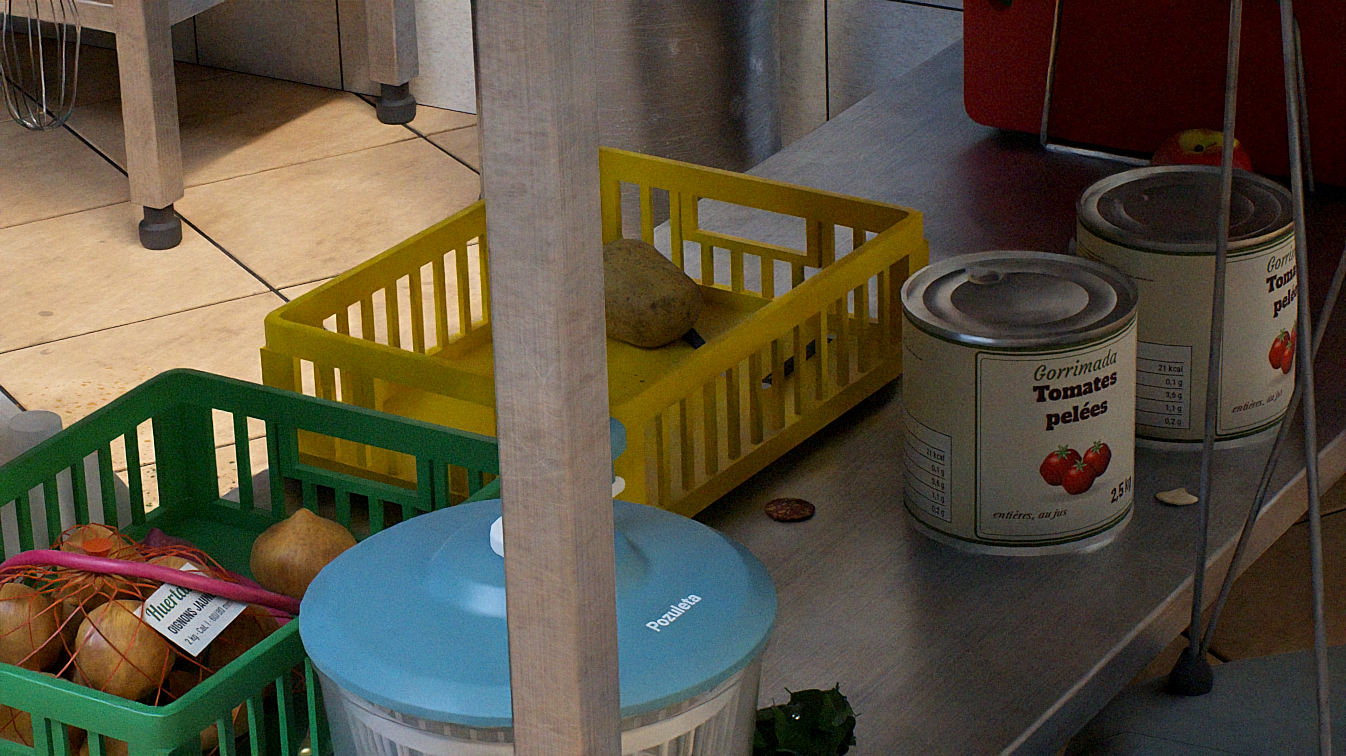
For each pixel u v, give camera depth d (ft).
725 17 11.484
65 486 8.558
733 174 9.190
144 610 7.268
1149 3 9.979
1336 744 7.540
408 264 8.924
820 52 12.194
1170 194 8.594
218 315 11.636
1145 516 8.177
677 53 11.453
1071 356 7.878
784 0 12.209
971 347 7.907
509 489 5.813
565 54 5.513
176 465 8.373
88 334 11.571
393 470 8.454
